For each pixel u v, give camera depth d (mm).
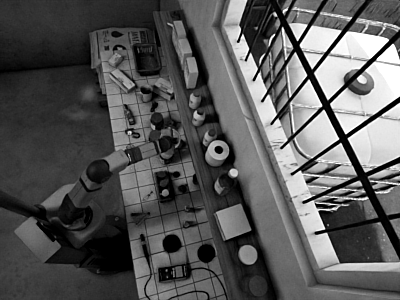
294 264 922
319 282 864
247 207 1255
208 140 1289
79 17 2373
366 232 2580
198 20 1450
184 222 1490
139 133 1717
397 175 1602
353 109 1660
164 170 1610
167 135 1274
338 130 701
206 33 1363
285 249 965
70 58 2765
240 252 1063
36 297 1993
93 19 2426
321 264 858
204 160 1323
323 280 841
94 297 2046
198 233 1519
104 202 2339
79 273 2095
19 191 2274
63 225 1150
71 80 2785
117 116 1743
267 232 1089
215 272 1450
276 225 999
